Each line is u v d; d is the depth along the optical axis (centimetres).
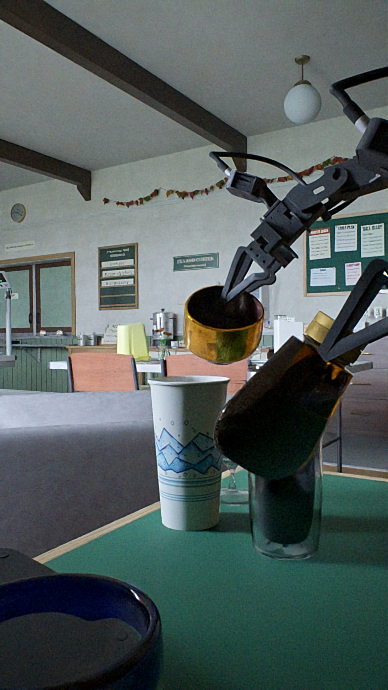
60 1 345.4
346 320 38.6
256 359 296.7
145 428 113.4
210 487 58.2
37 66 428.5
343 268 532.7
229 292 74.1
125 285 673.3
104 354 256.0
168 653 35.7
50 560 50.6
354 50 408.9
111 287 687.6
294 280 560.9
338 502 67.1
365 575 46.8
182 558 50.8
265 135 574.9
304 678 33.0
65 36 359.6
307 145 551.0
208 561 50.0
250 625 39.0
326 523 59.7
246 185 73.2
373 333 37.6
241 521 60.6
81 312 716.7
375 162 41.2
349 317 38.4
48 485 108.1
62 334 742.3
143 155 643.6
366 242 520.5
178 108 473.3
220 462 59.4
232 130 557.5
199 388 56.6
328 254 539.9
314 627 38.6
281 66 432.3
